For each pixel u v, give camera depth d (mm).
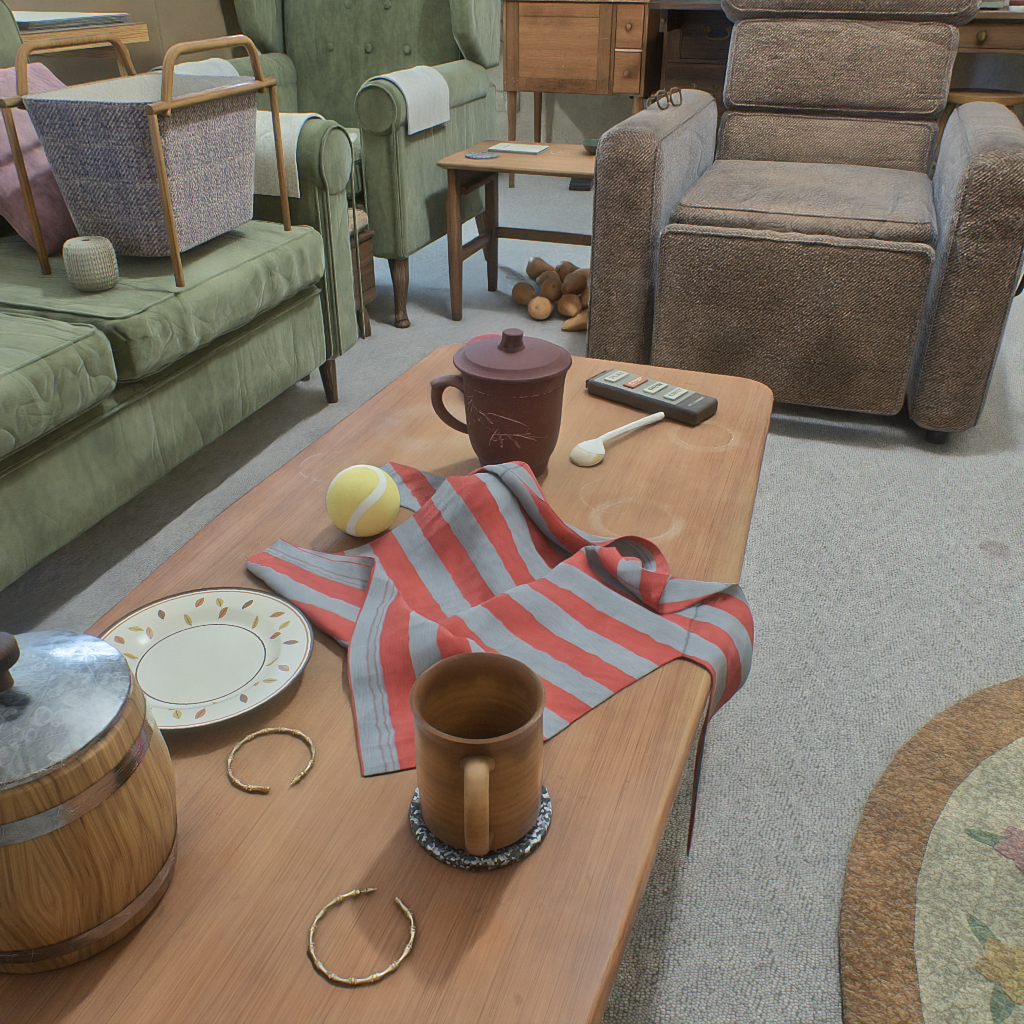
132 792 499
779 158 2421
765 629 1481
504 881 564
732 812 1166
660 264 1982
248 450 2015
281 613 766
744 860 1104
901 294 1850
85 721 478
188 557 867
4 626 1488
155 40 2710
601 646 752
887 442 2049
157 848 527
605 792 624
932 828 1133
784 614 1515
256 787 623
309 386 2313
